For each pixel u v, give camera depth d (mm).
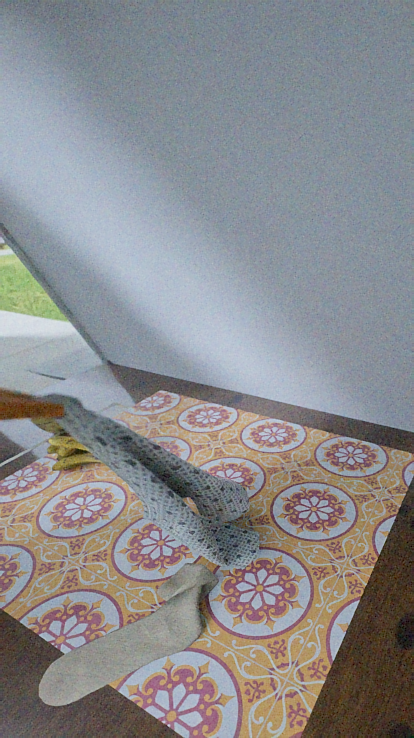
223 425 776
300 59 301
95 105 405
